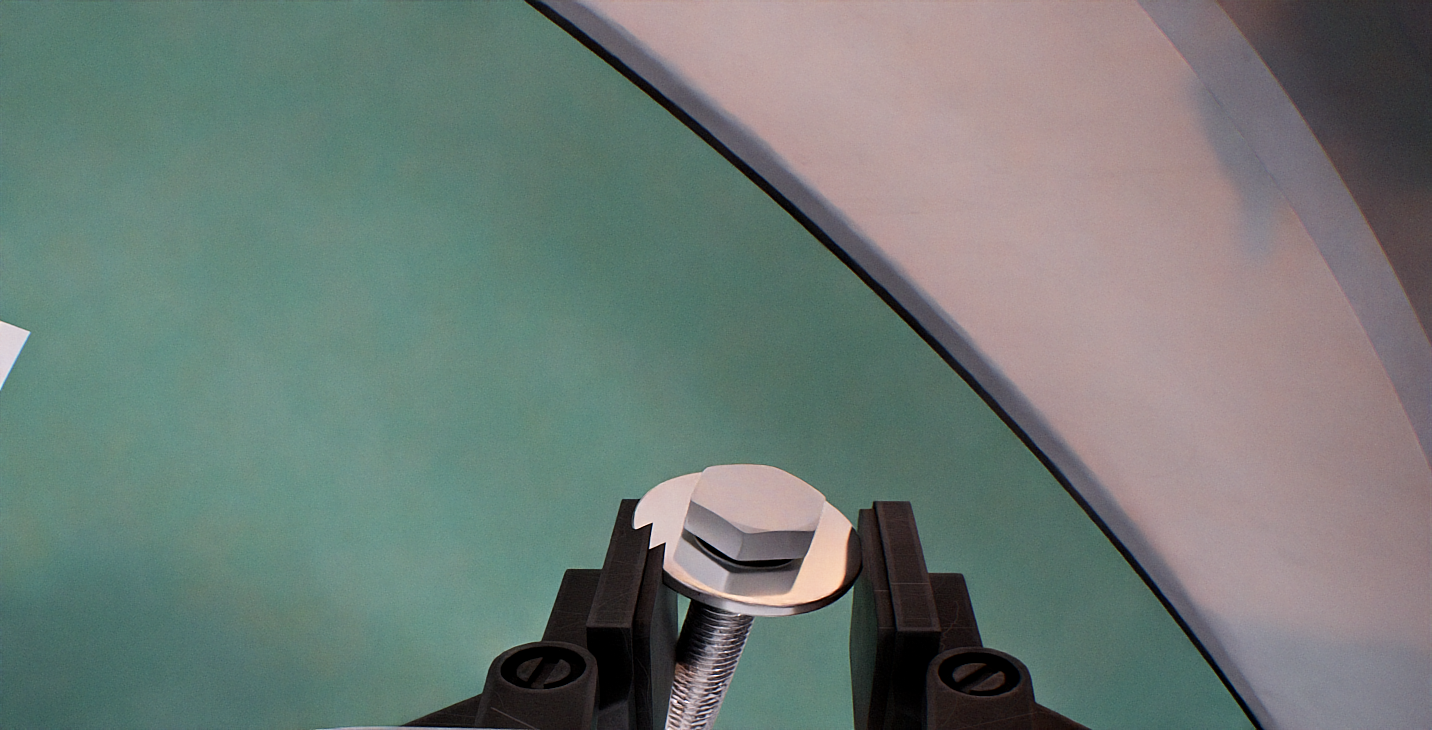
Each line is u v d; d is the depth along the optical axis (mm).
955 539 459
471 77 358
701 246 396
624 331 397
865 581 148
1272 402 314
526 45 360
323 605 394
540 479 403
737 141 413
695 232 394
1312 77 203
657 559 150
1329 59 192
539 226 379
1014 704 114
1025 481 462
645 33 369
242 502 377
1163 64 212
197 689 389
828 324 417
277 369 369
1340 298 240
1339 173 227
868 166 366
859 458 436
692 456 416
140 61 328
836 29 294
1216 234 260
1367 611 380
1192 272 286
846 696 464
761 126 388
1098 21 214
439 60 354
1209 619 533
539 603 415
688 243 394
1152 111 232
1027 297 378
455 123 361
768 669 449
